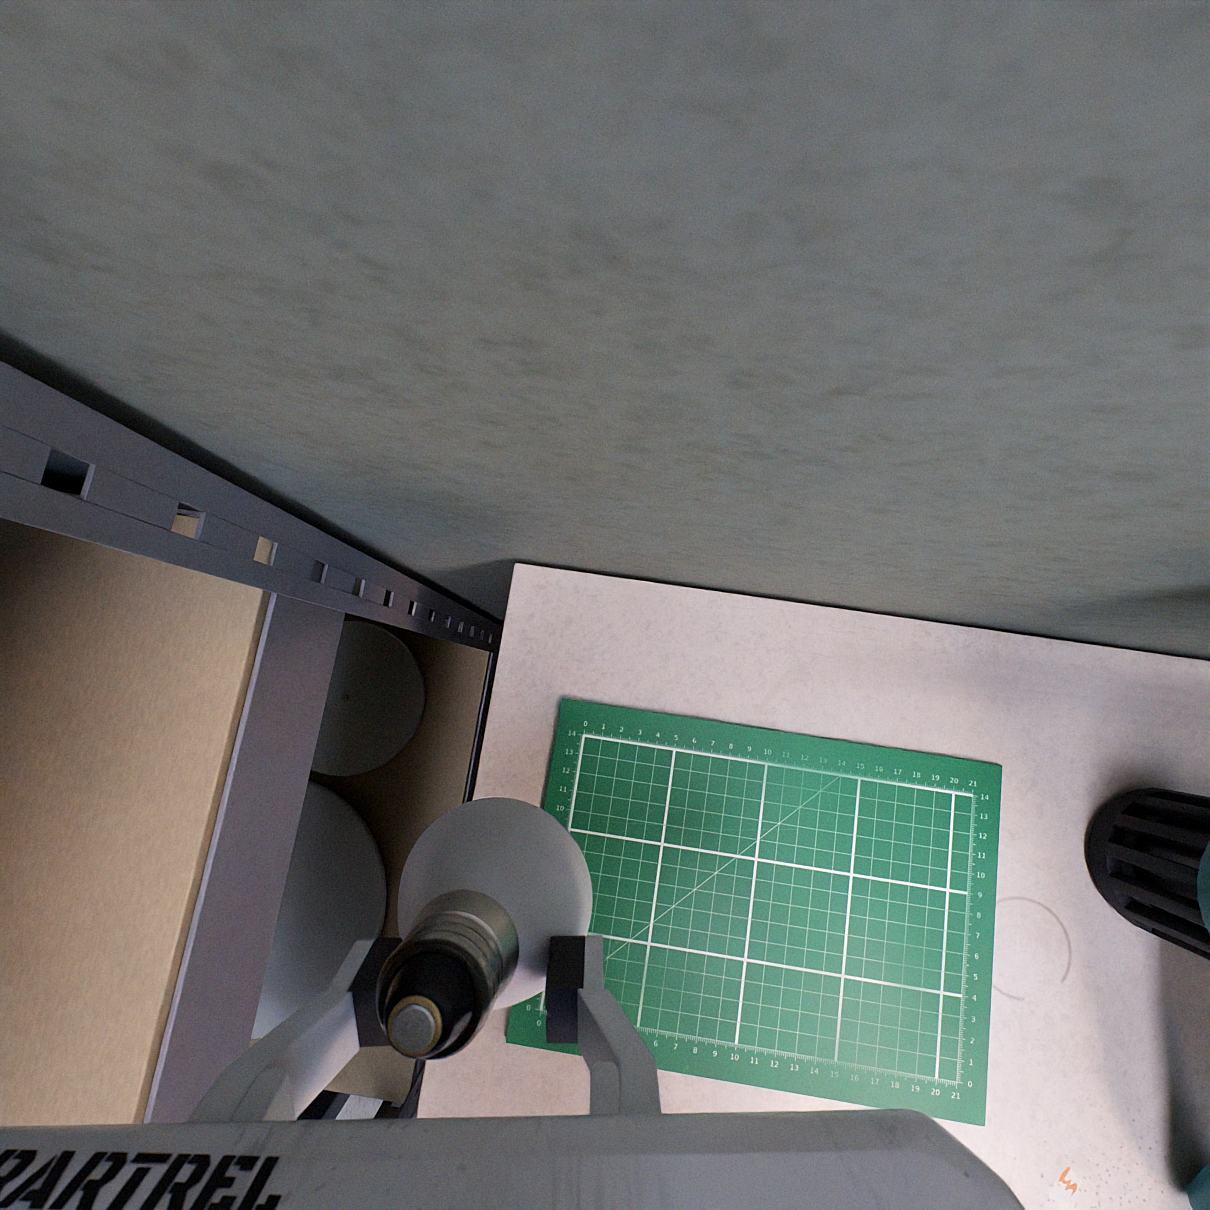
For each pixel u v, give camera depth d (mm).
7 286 101
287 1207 71
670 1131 81
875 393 94
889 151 54
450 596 475
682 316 82
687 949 241
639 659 263
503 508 193
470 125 58
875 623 264
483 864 130
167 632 217
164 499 161
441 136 60
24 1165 75
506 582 354
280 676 234
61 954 200
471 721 605
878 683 260
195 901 207
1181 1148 230
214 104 60
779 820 249
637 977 240
